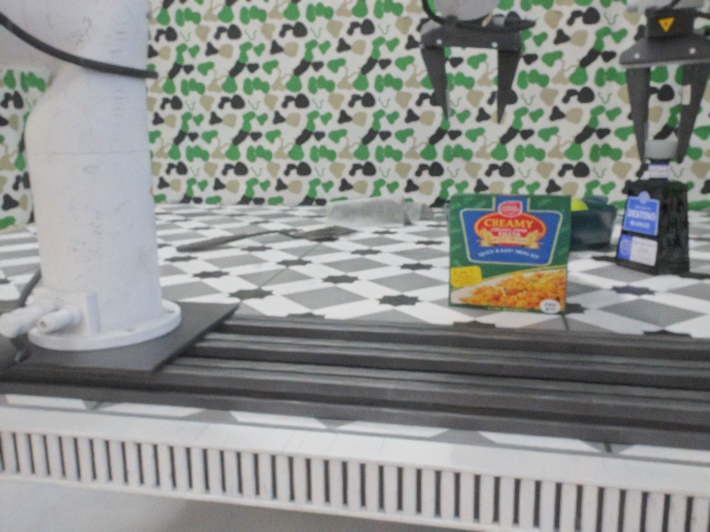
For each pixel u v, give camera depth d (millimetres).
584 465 423
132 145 536
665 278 884
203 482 467
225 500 463
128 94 527
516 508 425
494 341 569
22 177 1387
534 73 1480
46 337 534
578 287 843
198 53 1622
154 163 1724
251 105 1636
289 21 1569
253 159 1664
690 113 855
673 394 448
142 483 481
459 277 751
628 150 1473
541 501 418
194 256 1064
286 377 484
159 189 1738
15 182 1361
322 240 1188
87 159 515
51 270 538
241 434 469
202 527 1142
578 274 912
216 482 463
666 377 486
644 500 407
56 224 526
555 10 1451
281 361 548
